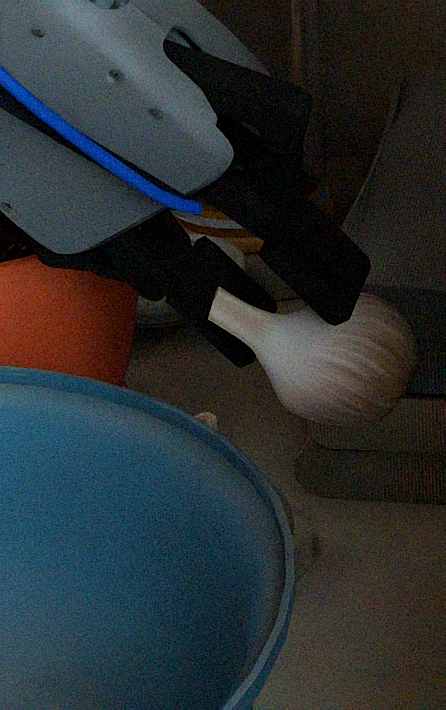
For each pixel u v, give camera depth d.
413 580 0.743
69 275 0.779
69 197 0.619
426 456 0.782
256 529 0.591
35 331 0.782
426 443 0.776
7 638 0.702
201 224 1.047
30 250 0.787
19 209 0.635
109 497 0.672
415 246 0.773
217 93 0.584
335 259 0.626
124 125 0.585
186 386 0.910
